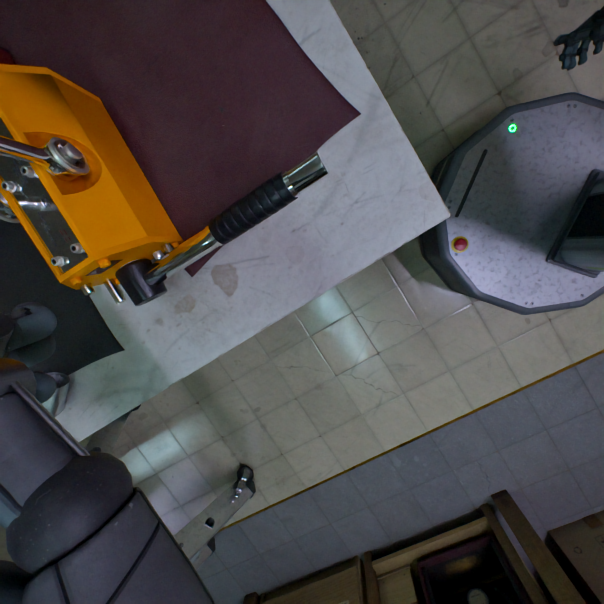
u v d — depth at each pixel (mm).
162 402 1324
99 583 66
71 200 229
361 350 1186
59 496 70
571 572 1262
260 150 291
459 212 819
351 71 272
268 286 316
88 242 229
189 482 1384
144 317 337
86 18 285
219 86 284
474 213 817
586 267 765
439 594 1215
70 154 222
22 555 66
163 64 286
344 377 1213
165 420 1338
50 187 222
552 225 802
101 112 284
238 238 310
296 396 1250
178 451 1361
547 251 815
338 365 1207
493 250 829
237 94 284
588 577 1059
